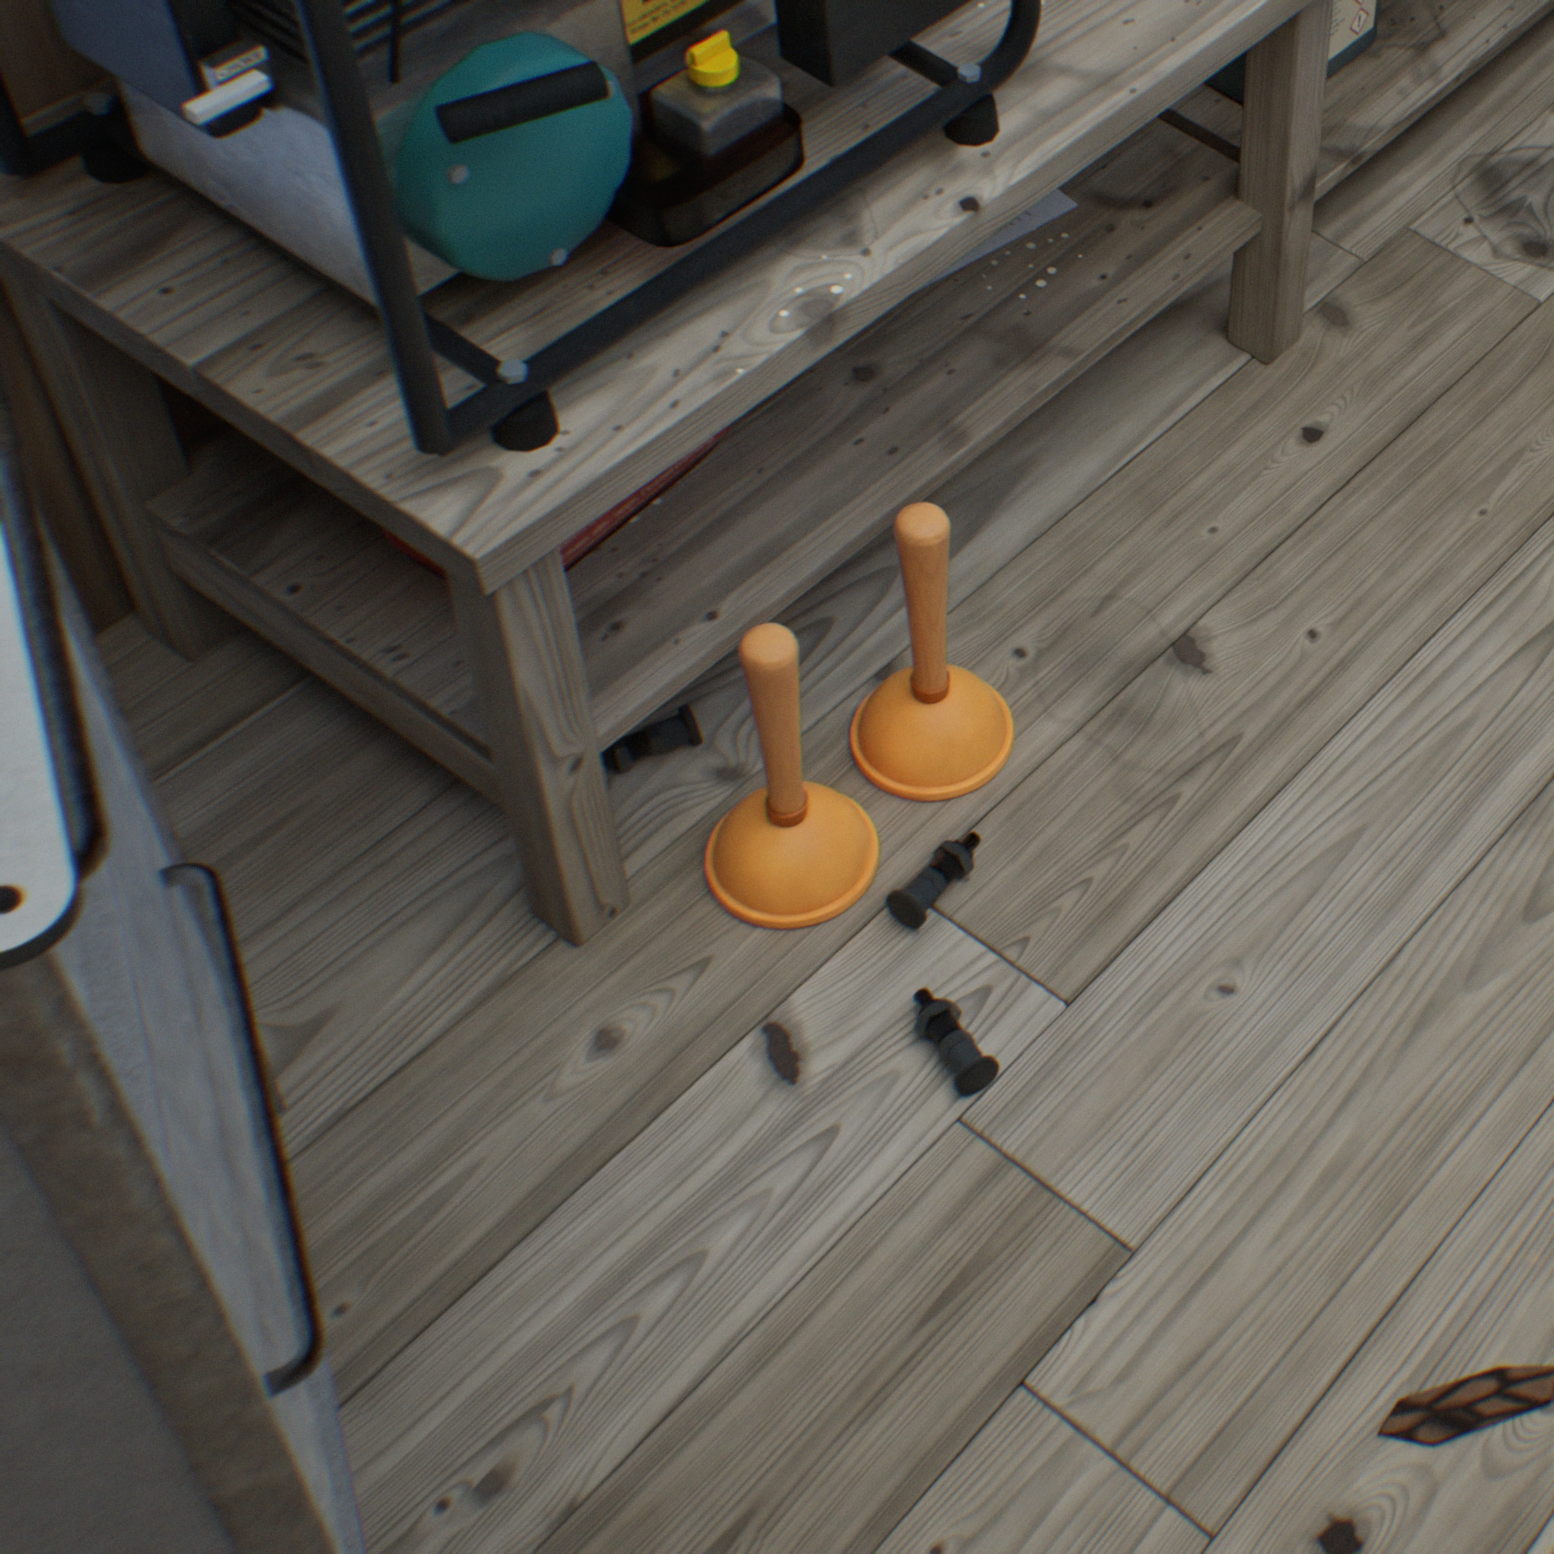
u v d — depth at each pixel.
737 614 1.877
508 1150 1.769
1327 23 2.111
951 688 1.992
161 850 1.444
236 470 1.925
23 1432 1.068
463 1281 1.706
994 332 2.100
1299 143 2.176
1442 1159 1.826
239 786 1.945
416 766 1.970
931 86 1.859
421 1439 1.638
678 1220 1.745
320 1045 1.810
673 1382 1.673
